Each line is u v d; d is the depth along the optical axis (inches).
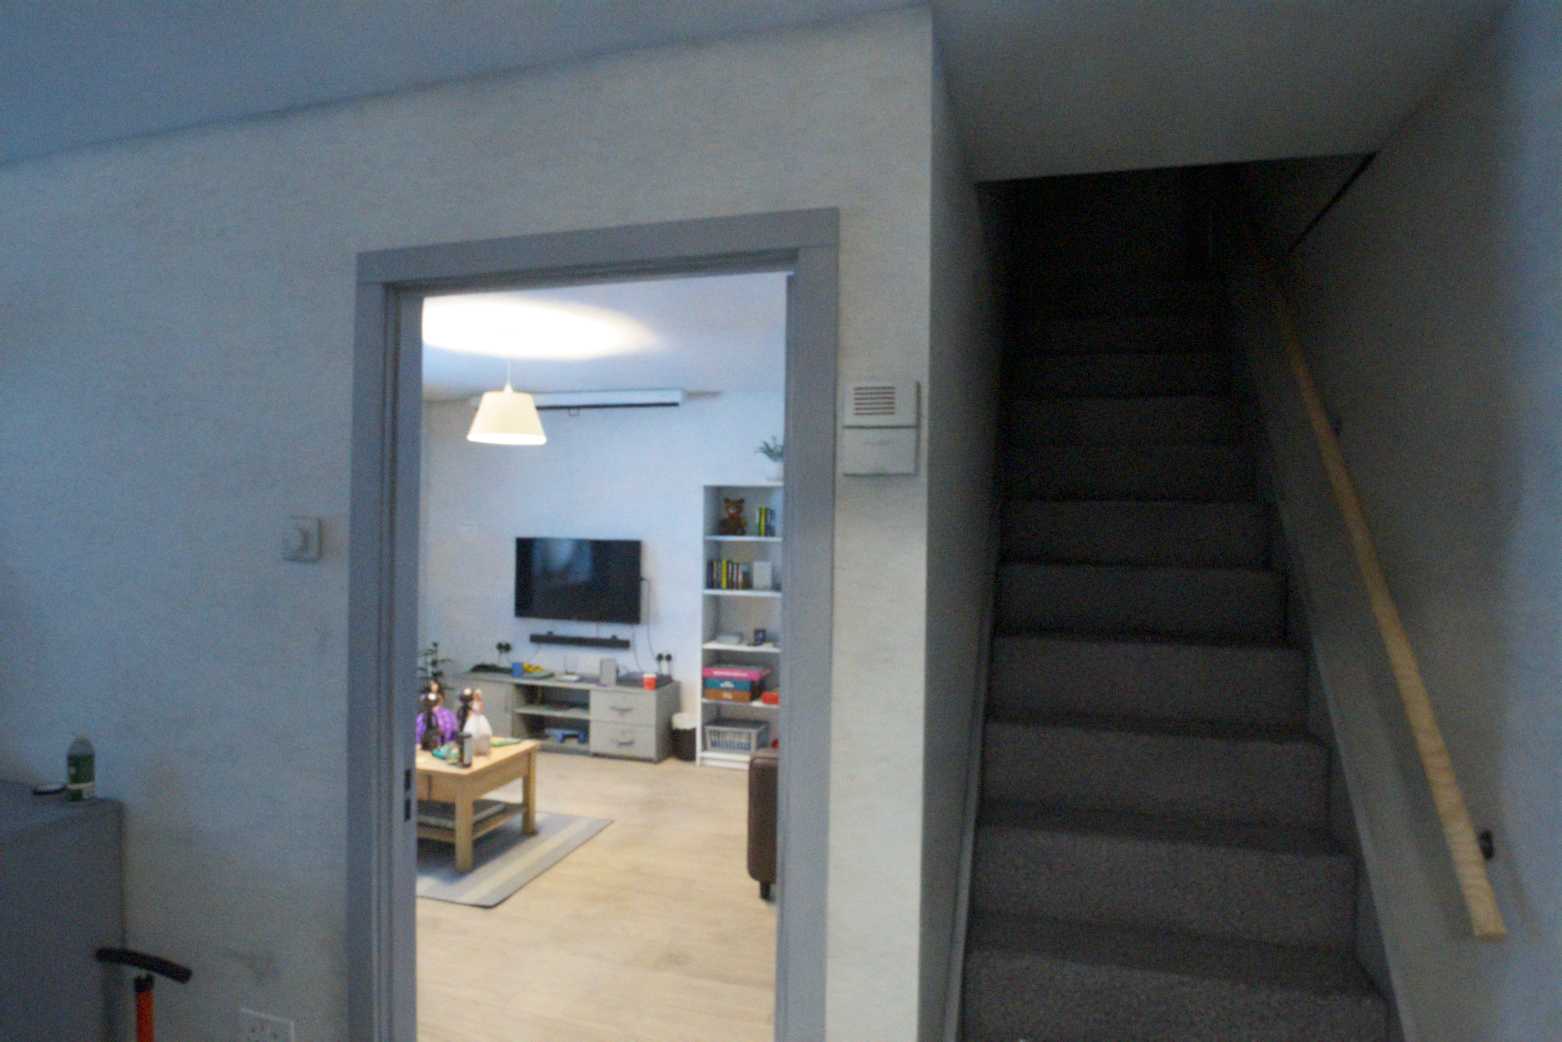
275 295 71.61
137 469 75.96
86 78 65.88
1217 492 119.47
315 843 69.92
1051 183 209.12
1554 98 48.28
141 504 75.77
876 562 57.13
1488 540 56.48
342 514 69.36
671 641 235.92
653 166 61.93
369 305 68.11
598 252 62.43
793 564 58.70
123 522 76.40
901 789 56.52
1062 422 133.85
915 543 56.43
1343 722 84.08
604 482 242.04
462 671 254.59
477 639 253.22
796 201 58.90
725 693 217.29
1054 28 58.77
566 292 131.77
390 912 68.81
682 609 235.10
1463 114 59.75
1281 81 64.67
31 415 80.12
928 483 56.89
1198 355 136.53
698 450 234.24
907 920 56.31
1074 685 99.37
